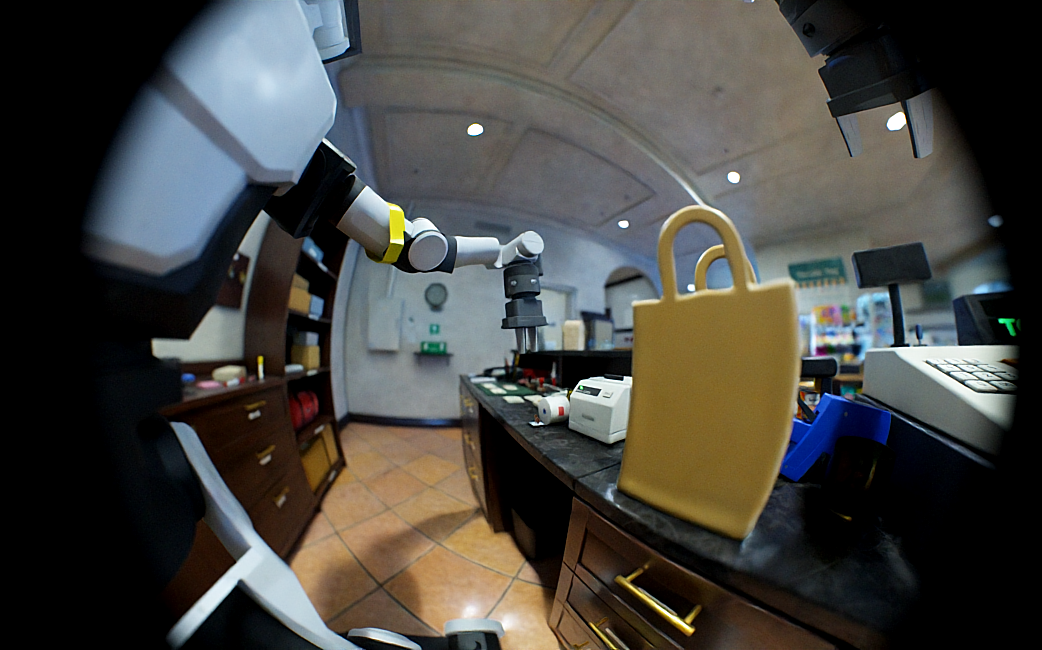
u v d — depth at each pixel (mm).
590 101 966
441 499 1140
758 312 117
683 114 795
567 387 1184
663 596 90
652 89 654
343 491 780
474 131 1352
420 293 2543
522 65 597
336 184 156
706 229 2398
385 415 2273
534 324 539
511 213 3071
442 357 2674
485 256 467
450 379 2711
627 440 248
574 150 1705
